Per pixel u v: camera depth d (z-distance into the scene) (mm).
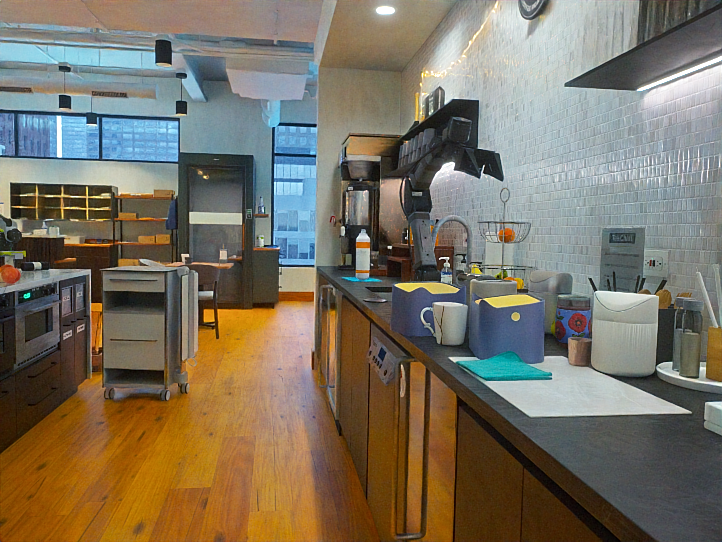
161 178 9105
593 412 891
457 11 3241
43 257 6874
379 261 4767
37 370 3138
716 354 1078
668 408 920
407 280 3232
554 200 2093
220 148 9201
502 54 2589
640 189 1602
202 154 8099
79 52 7803
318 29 4695
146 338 3750
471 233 2698
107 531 2153
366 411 2245
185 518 2262
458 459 1134
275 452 2957
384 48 4109
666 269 1483
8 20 4776
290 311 8217
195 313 4040
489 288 1444
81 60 8170
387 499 1821
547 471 726
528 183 2309
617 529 578
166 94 9033
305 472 2718
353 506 2389
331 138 4645
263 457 2888
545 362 1239
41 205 8736
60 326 3470
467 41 3065
